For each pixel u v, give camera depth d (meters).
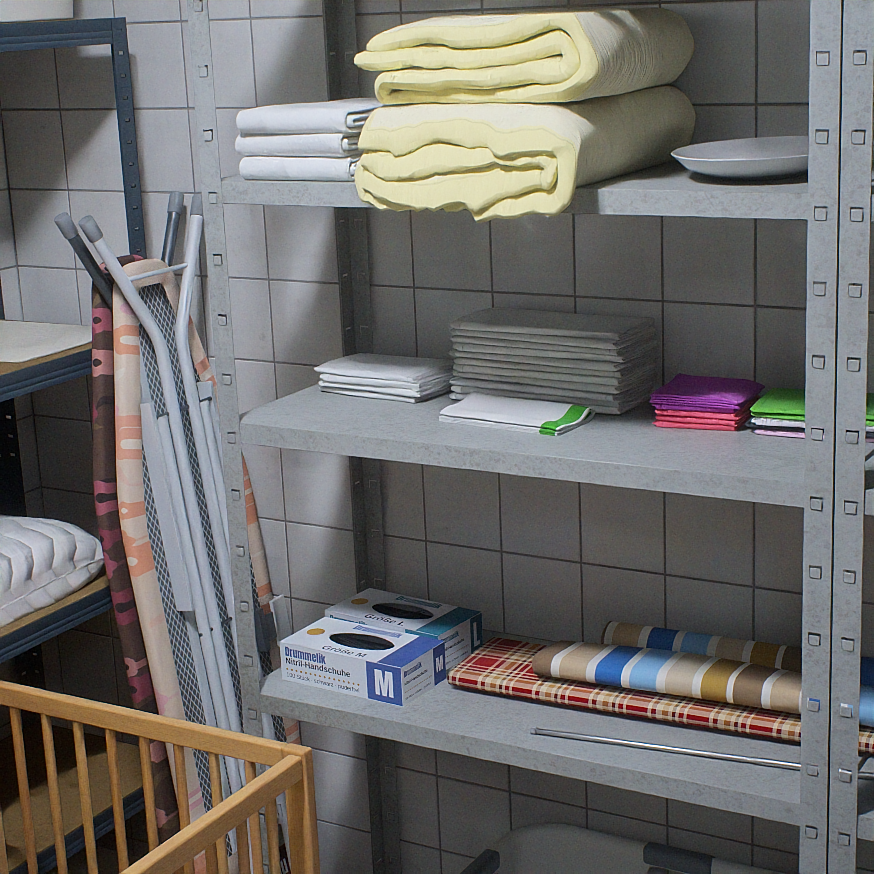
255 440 2.574
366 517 2.992
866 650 2.593
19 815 3.037
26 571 2.866
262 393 3.063
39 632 2.847
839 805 2.225
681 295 2.604
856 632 2.153
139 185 2.963
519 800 2.995
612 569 2.785
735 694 2.459
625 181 2.256
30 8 2.778
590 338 2.520
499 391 2.619
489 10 2.652
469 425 2.504
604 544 2.781
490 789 3.022
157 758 2.934
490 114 2.193
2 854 2.707
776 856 2.761
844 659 2.171
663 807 2.847
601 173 2.239
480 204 2.192
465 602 2.950
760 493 2.176
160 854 2.066
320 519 3.067
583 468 2.298
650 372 2.595
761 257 2.525
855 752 2.195
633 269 2.634
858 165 2.007
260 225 2.974
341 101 2.568
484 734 2.511
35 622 2.835
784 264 2.509
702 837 2.823
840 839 2.235
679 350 2.629
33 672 3.409
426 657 2.663
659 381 2.659
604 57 2.149
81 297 3.227
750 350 2.569
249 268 3.009
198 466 2.991
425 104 2.266
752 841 2.779
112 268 2.765
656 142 2.352
